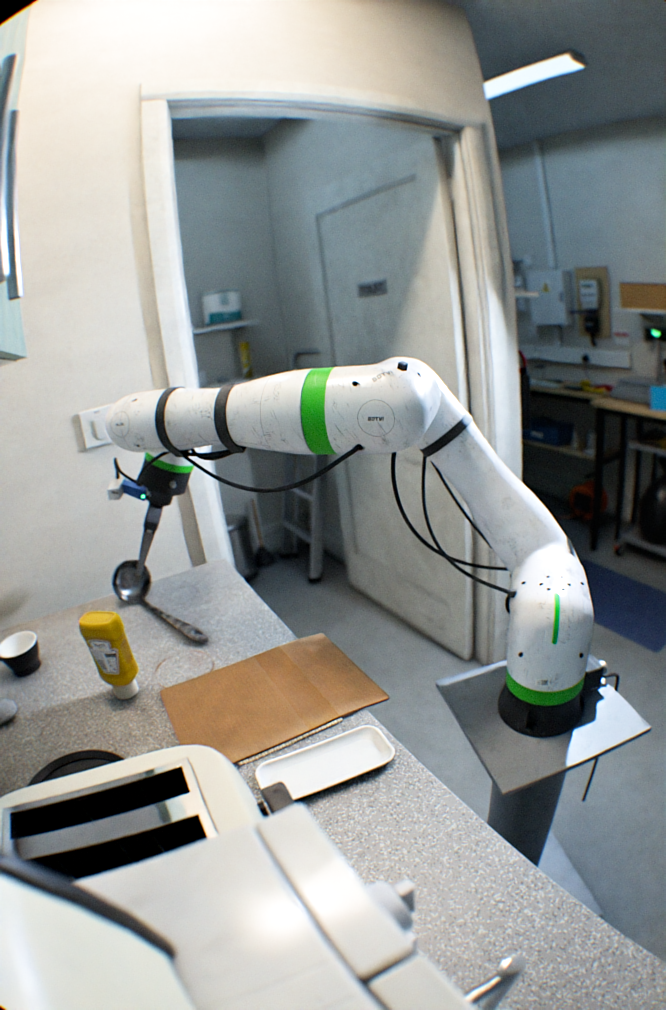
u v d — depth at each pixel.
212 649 0.852
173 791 0.375
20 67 0.425
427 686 2.002
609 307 2.814
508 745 0.749
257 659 0.807
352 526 2.644
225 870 0.207
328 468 0.700
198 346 2.759
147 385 1.093
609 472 3.235
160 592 1.065
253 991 0.142
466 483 0.852
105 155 0.863
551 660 0.702
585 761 0.687
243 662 0.803
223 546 1.286
